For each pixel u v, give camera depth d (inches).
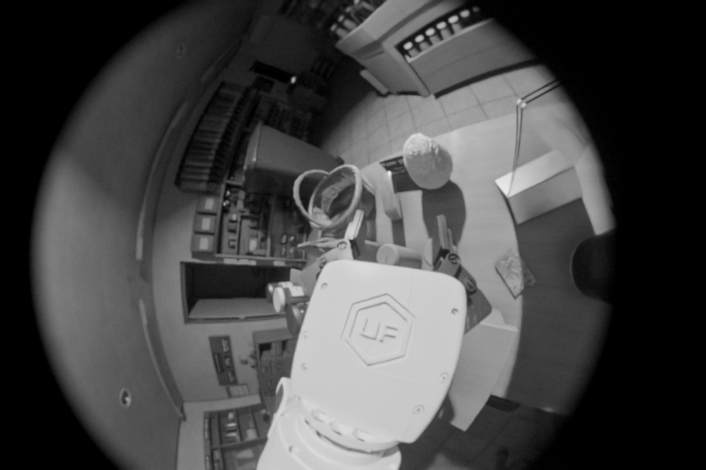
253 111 68.00
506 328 3.44
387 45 14.76
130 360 24.51
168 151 47.87
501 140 4.98
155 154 37.67
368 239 18.23
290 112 82.47
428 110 29.90
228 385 77.44
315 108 96.08
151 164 37.56
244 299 124.92
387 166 13.91
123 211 27.44
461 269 3.30
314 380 2.69
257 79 69.65
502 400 9.31
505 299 5.98
